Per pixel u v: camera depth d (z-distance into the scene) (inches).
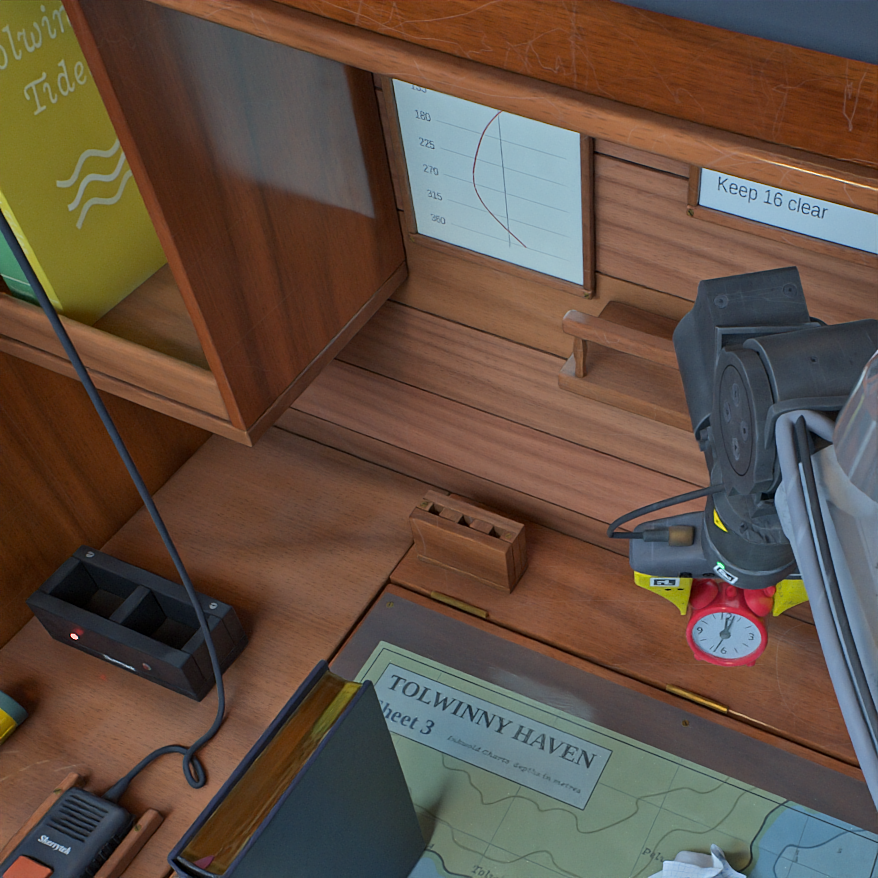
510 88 16.94
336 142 29.19
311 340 30.99
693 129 16.28
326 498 42.28
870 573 14.69
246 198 26.69
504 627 39.20
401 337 37.24
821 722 36.69
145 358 29.24
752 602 27.19
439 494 39.27
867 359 15.51
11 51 27.24
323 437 43.88
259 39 25.47
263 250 27.86
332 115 28.69
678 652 38.29
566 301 32.77
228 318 27.47
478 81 17.09
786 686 37.53
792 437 14.70
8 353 32.01
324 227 29.87
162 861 33.35
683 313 31.18
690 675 37.72
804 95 15.32
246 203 26.74
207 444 43.83
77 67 28.95
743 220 27.73
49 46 28.08
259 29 18.18
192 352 31.49
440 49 17.30
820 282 28.48
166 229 24.71
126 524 41.26
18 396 35.12
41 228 29.48
